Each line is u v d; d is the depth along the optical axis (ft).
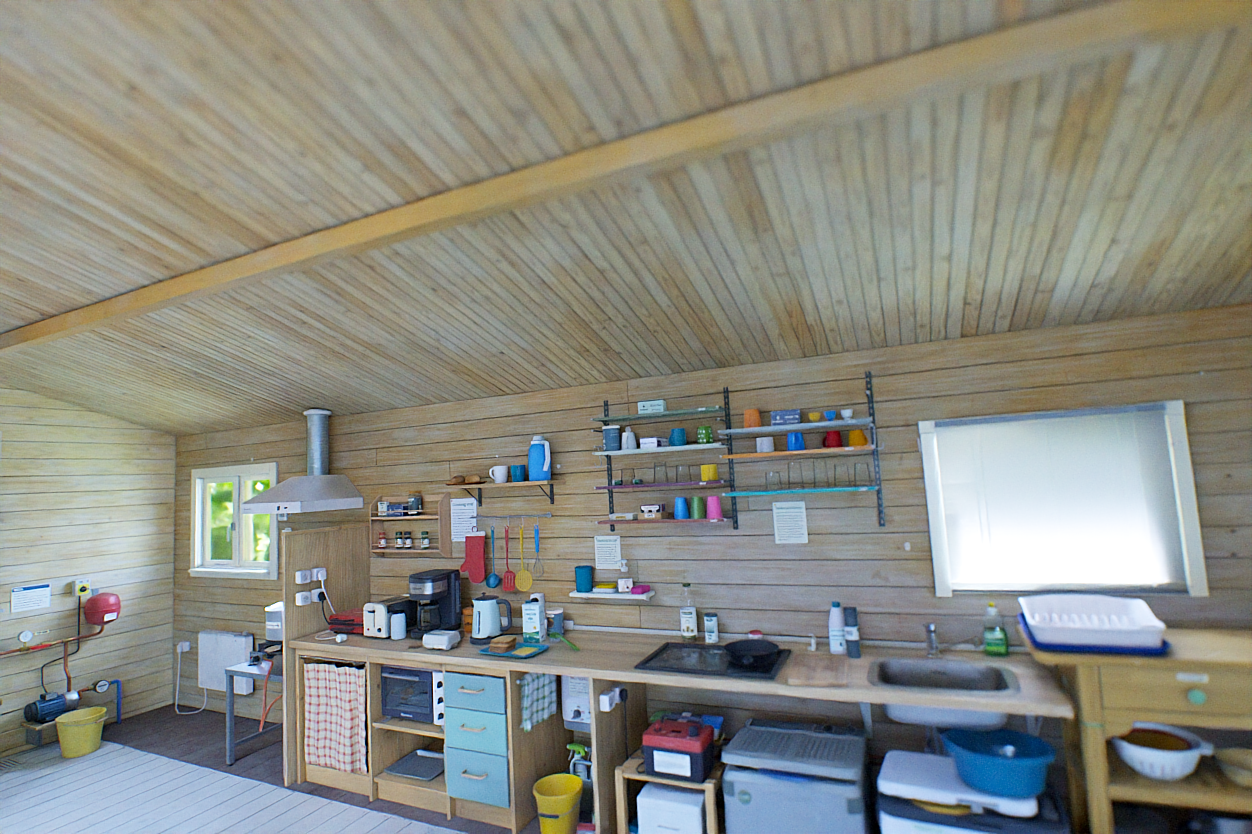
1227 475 7.236
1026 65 4.239
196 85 5.174
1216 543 7.231
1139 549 7.440
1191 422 7.422
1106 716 6.318
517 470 10.803
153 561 15.134
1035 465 7.968
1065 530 7.762
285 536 11.077
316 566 11.602
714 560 9.780
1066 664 7.025
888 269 7.154
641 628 10.216
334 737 10.510
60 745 12.092
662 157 5.286
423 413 12.471
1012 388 8.261
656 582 10.169
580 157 5.622
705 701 9.658
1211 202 5.752
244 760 11.722
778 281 7.535
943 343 8.651
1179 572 7.243
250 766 11.449
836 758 7.274
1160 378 7.585
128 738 13.004
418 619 10.450
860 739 7.957
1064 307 7.680
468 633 10.777
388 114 5.390
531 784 9.288
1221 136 5.019
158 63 4.972
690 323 8.661
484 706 9.133
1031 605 7.686
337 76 5.030
